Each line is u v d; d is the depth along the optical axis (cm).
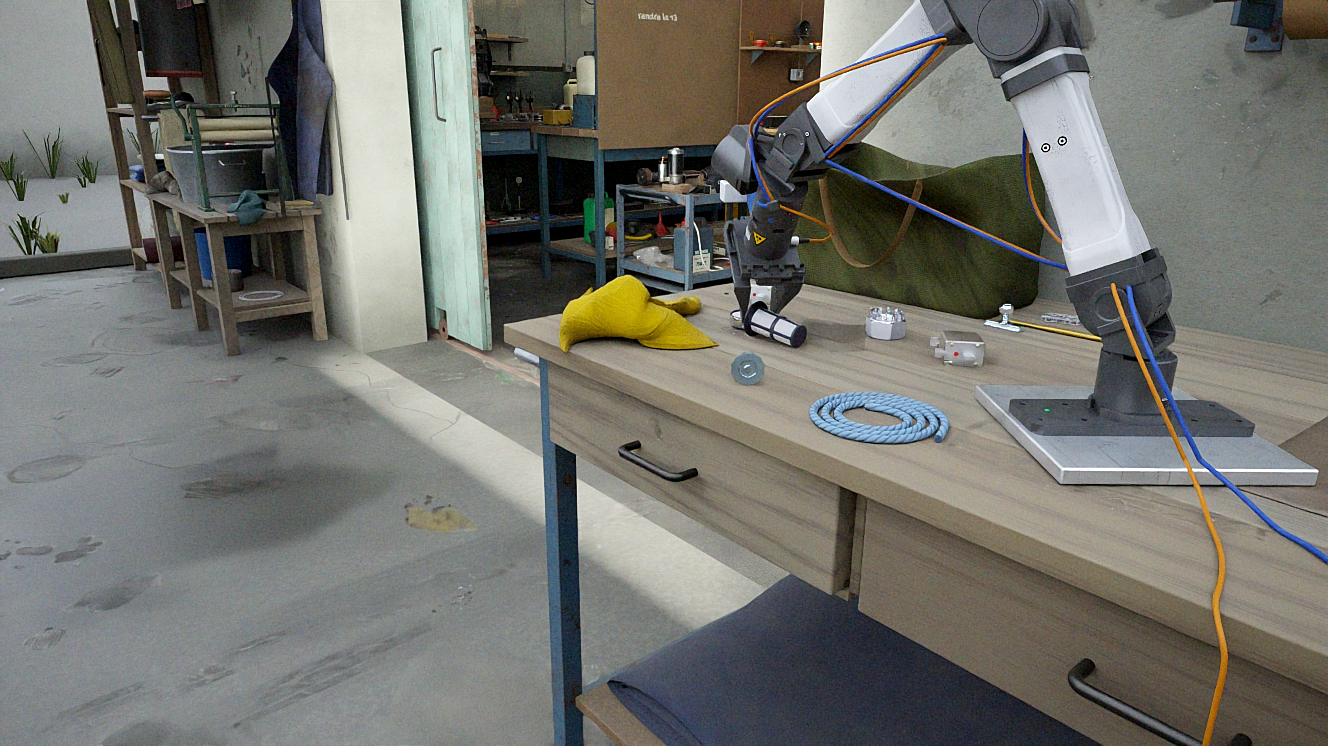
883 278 135.2
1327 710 51.8
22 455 271.8
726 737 119.0
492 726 157.9
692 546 220.7
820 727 122.4
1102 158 76.1
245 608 193.0
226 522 231.0
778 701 125.2
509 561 213.0
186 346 386.6
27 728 156.6
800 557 84.2
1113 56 122.4
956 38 79.5
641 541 222.9
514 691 167.1
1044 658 65.8
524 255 602.9
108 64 452.4
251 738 154.6
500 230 619.8
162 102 505.0
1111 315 75.9
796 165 94.4
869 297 136.0
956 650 72.0
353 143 354.7
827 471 77.7
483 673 172.2
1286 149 109.0
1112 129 124.4
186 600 195.9
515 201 697.0
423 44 358.1
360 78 350.4
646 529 229.0
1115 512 66.9
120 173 526.3
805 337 109.2
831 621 138.4
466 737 155.2
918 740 120.5
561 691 133.4
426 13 351.0
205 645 180.2
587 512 238.0
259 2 395.4
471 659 176.4
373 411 310.9
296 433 290.6
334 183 366.3
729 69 505.1
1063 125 76.6
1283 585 57.2
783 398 91.1
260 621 188.4
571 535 126.3
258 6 397.5
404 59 359.9
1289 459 72.8
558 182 707.7
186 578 204.6
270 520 232.3
